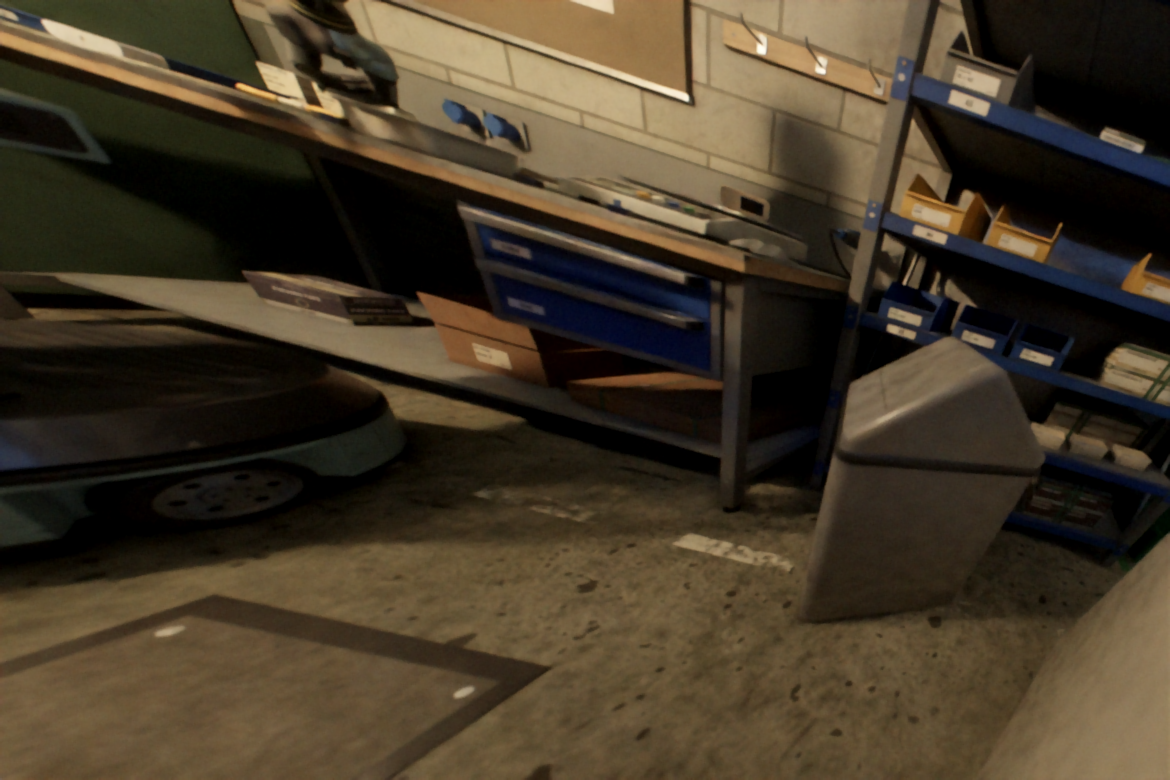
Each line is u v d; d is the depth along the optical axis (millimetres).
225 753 412
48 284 891
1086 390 962
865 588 744
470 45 998
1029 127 691
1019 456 629
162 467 537
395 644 541
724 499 976
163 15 931
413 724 473
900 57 651
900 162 757
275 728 438
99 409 505
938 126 818
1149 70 785
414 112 1075
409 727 470
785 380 1464
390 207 1240
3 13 693
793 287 798
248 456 597
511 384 1031
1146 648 366
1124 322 1216
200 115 600
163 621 494
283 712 451
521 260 678
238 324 923
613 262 638
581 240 650
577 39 961
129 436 516
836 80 960
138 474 525
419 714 483
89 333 627
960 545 751
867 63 949
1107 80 852
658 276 644
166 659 463
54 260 946
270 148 1120
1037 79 913
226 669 470
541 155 1105
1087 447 1153
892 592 787
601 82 1016
